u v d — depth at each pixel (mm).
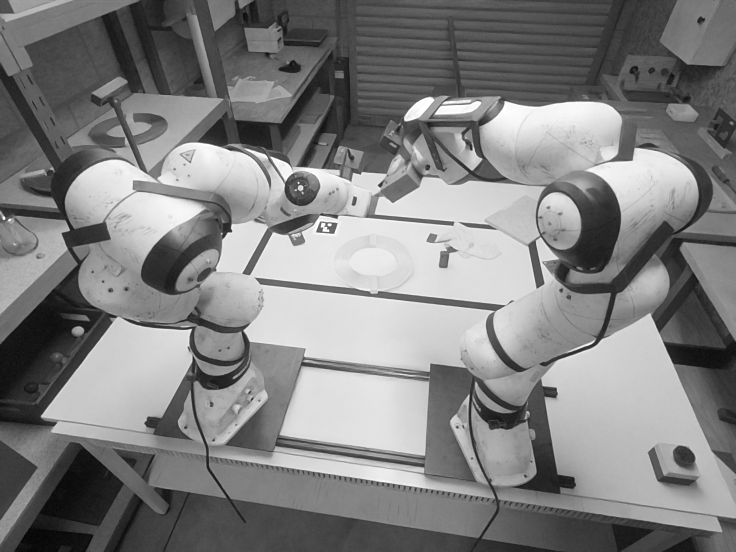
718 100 2157
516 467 890
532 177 597
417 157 933
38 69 1479
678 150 1848
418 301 1325
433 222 1628
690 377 1717
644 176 464
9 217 1048
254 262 1451
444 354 1179
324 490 1445
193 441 995
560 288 580
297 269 1428
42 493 1118
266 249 1503
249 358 985
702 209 497
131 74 1878
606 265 494
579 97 3225
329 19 3537
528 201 1713
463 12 3333
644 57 2350
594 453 980
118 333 1223
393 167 1025
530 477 905
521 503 911
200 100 1877
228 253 1485
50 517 1465
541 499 909
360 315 1281
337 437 1002
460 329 1245
